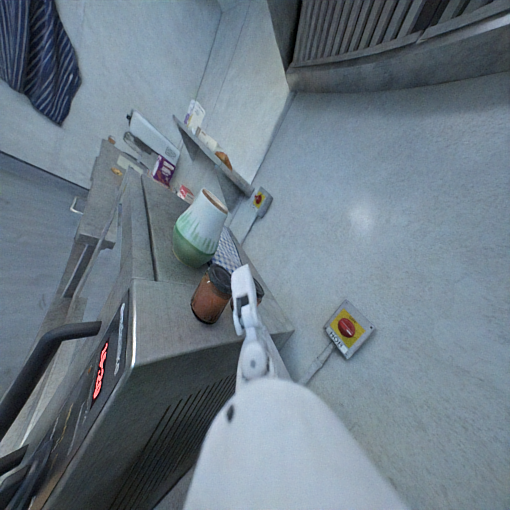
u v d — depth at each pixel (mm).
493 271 440
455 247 474
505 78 510
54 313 686
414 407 462
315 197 753
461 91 546
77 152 1981
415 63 574
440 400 444
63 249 1577
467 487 418
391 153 603
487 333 428
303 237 750
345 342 516
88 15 1697
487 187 473
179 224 366
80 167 2040
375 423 496
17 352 1063
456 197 494
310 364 622
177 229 366
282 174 922
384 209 576
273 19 815
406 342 485
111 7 1729
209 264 470
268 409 58
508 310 423
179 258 388
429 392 453
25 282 1286
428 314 473
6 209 1584
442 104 561
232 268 525
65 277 1226
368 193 617
